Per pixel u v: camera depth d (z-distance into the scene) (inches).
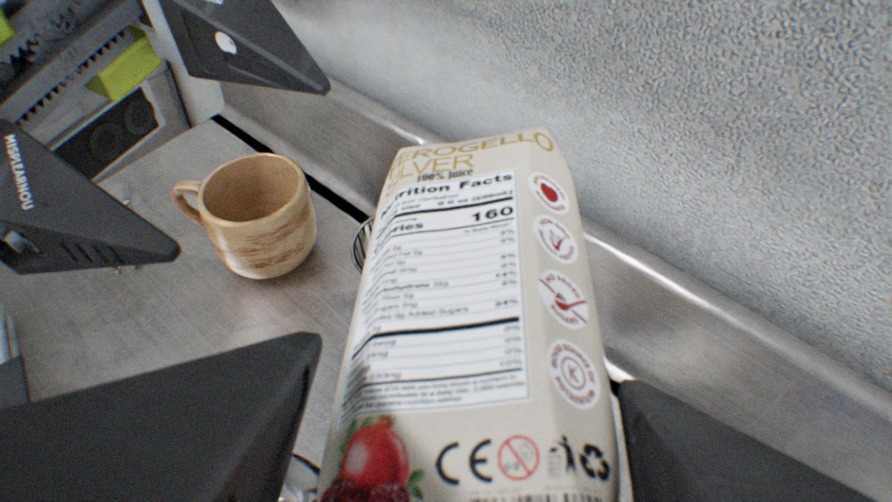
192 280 19.80
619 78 13.59
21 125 6.42
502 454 3.23
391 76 19.20
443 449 3.32
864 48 9.64
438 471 3.25
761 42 10.89
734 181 13.05
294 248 18.90
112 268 19.88
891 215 10.93
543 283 4.13
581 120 15.06
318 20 20.09
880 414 12.12
